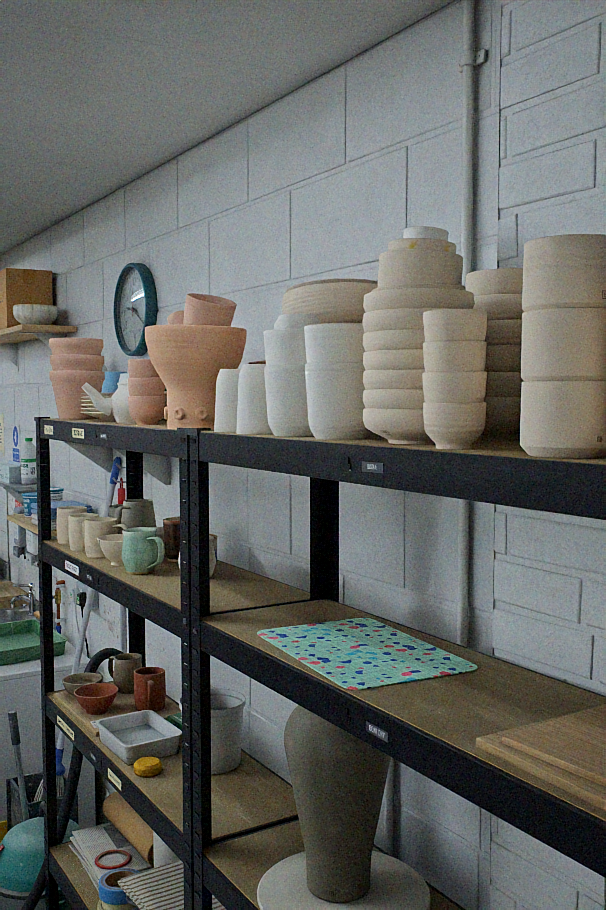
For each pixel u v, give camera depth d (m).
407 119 1.770
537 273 0.909
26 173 2.915
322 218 2.040
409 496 1.806
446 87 1.670
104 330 3.317
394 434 1.154
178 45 1.848
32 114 2.302
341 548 2.022
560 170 1.254
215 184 2.496
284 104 2.166
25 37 1.806
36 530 3.386
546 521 1.300
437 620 1.747
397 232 1.808
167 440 1.698
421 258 1.305
